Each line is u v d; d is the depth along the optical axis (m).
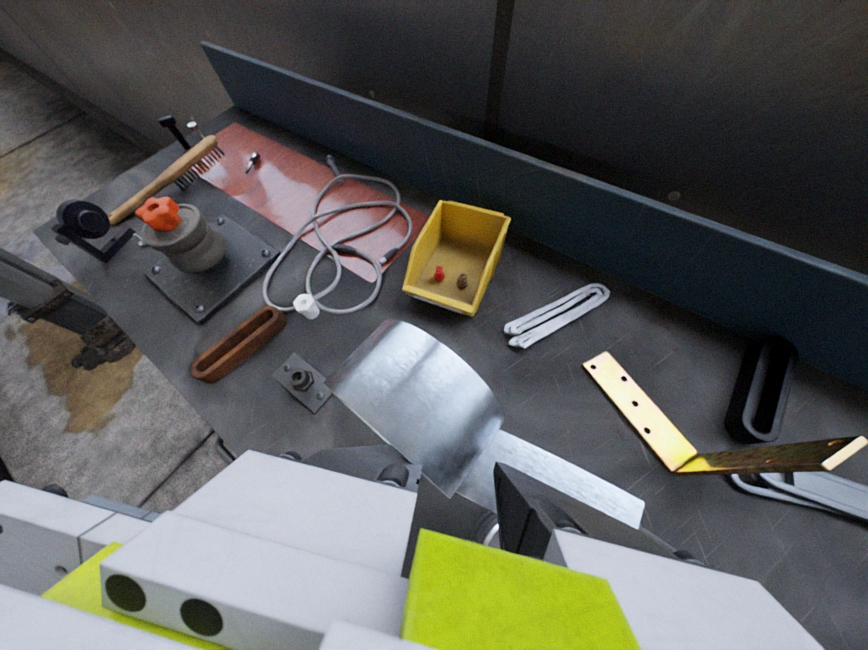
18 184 2.283
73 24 1.434
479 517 0.326
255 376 0.422
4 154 2.494
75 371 1.507
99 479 1.263
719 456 0.295
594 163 0.488
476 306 0.415
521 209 0.459
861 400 0.347
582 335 0.410
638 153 0.442
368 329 0.441
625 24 0.355
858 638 0.264
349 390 0.106
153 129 1.935
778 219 0.401
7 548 0.058
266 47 0.752
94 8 1.174
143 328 0.474
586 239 0.428
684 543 0.302
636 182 0.471
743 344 0.387
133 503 1.210
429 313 0.445
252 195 0.595
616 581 0.056
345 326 0.446
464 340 0.421
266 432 0.386
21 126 2.685
